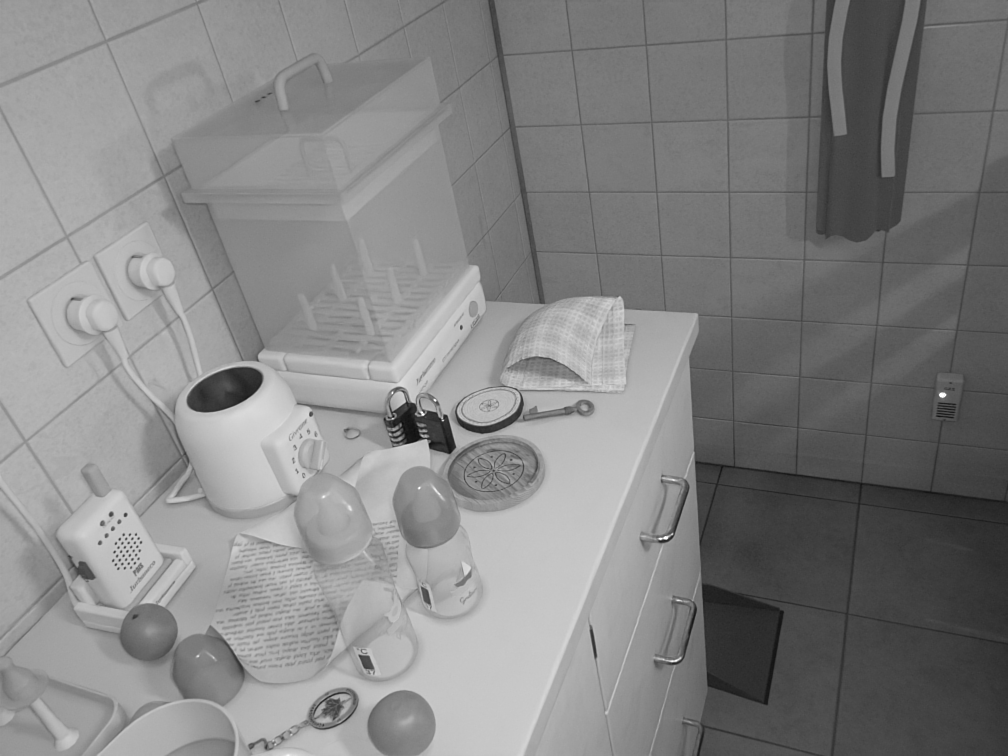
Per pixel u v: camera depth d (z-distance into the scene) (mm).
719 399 2040
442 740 666
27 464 847
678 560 1195
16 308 821
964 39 1405
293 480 901
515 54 1715
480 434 972
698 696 1473
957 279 1649
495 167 1766
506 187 1826
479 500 864
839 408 1927
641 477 904
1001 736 1489
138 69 924
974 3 1370
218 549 890
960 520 1889
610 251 1907
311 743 684
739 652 1712
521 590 775
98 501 787
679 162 1719
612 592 886
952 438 1864
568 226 1909
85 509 781
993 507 1903
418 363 1015
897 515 1931
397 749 630
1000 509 1895
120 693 758
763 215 1720
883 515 1939
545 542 818
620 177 1788
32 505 856
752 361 1940
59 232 855
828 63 1455
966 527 1871
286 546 875
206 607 826
